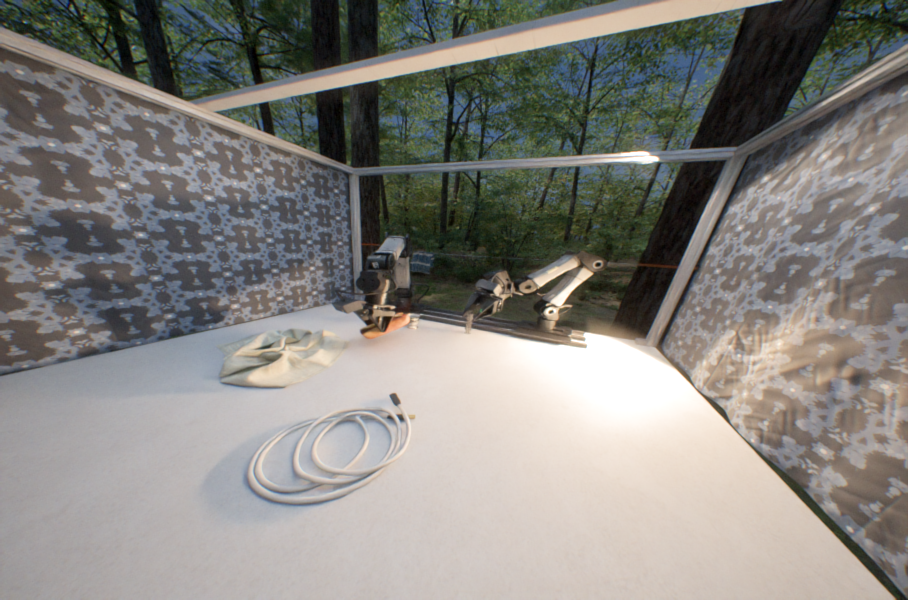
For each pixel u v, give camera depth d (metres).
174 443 0.364
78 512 0.270
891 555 0.261
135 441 0.363
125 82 0.525
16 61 0.441
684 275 0.788
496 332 0.926
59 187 0.506
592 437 0.429
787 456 0.382
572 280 0.848
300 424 0.409
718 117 1.601
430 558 0.250
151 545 0.246
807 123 0.492
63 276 0.536
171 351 0.633
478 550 0.259
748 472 0.377
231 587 0.220
